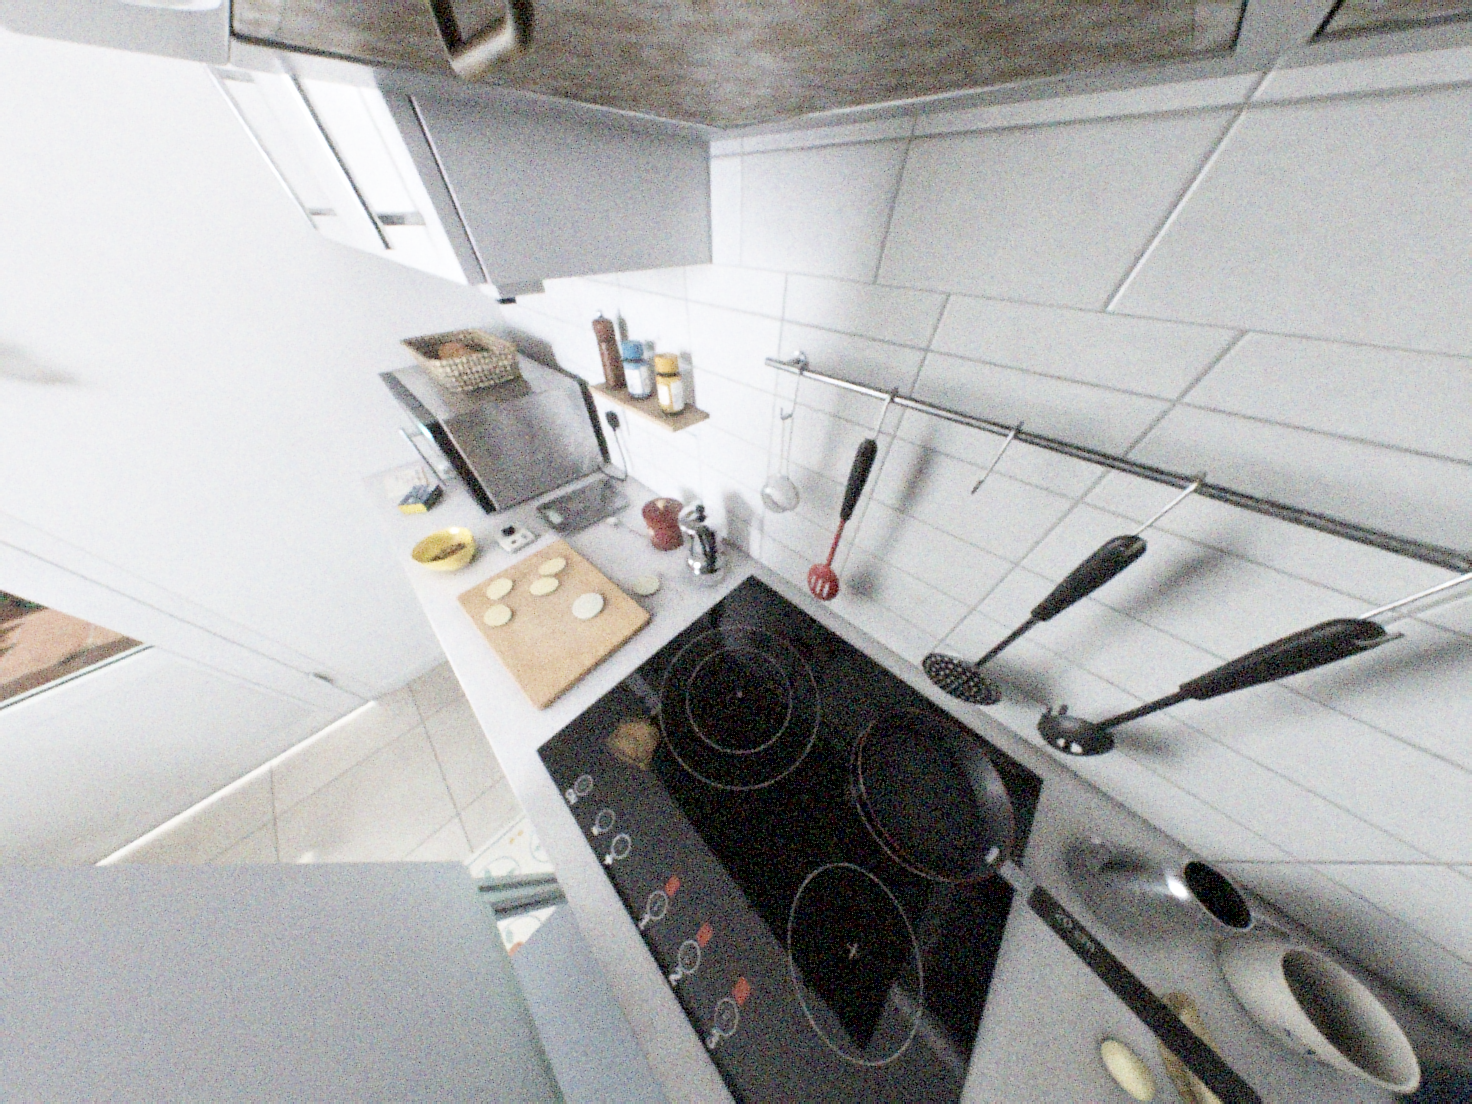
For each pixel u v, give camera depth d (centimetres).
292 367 85.4
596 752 52.1
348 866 32.4
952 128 26.7
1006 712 54.1
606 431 102.3
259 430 86.8
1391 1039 31.8
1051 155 24.3
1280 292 21.3
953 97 23.0
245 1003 21.0
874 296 36.4
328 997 24.6
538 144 30.0
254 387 82.9
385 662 139.1
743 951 38.3
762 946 38.6
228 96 44.5
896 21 14.4
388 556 120.9
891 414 41.7
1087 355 28.2
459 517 92.1
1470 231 17.2
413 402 79.8
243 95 55.3
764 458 61.3
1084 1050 34.3
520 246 32.6
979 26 14.6
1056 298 27.7
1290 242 20.3
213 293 73.2
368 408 98.6
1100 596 36.7
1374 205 18.3
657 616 70.3
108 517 77.9
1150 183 22.3
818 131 32.4
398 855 109.7
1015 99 23.2
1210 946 39.2
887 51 17.1
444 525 89.7
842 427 47.3
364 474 105.3
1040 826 46.7
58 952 16.9
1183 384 25.7
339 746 131.7
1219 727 35.6
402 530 88.2
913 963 37.8
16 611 173.6
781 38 15.9
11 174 55.8
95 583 81.4
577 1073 69.6
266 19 14.9
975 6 13.3
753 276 44.5
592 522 91.1
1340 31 14.7
